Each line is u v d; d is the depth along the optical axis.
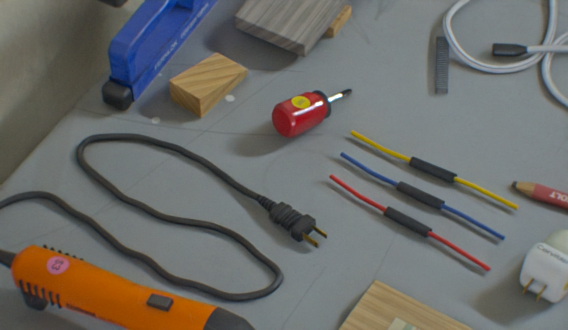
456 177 1.321
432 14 1.462
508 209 1.306
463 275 1.261
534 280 1.232
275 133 1.365
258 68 1.418
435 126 1.369
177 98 1.382
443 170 1.322
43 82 1.436
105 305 1.183
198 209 1.310
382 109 1.383
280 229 1.295
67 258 1.207
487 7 1.467
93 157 1.349
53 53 1.431
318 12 1.422
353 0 1.475
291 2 1.431
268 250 1.280
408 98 1.391
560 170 1.334
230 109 1.385
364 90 1.398
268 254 1.278
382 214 1.304
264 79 1.409
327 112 1.361
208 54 1.430
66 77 1.473
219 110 1.384
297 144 1.356
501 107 1.383
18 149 1.446
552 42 1.436
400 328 1.205
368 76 1.410
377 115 1.378
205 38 1.444
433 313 1.216
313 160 1.344
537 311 1.237
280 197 1.317
